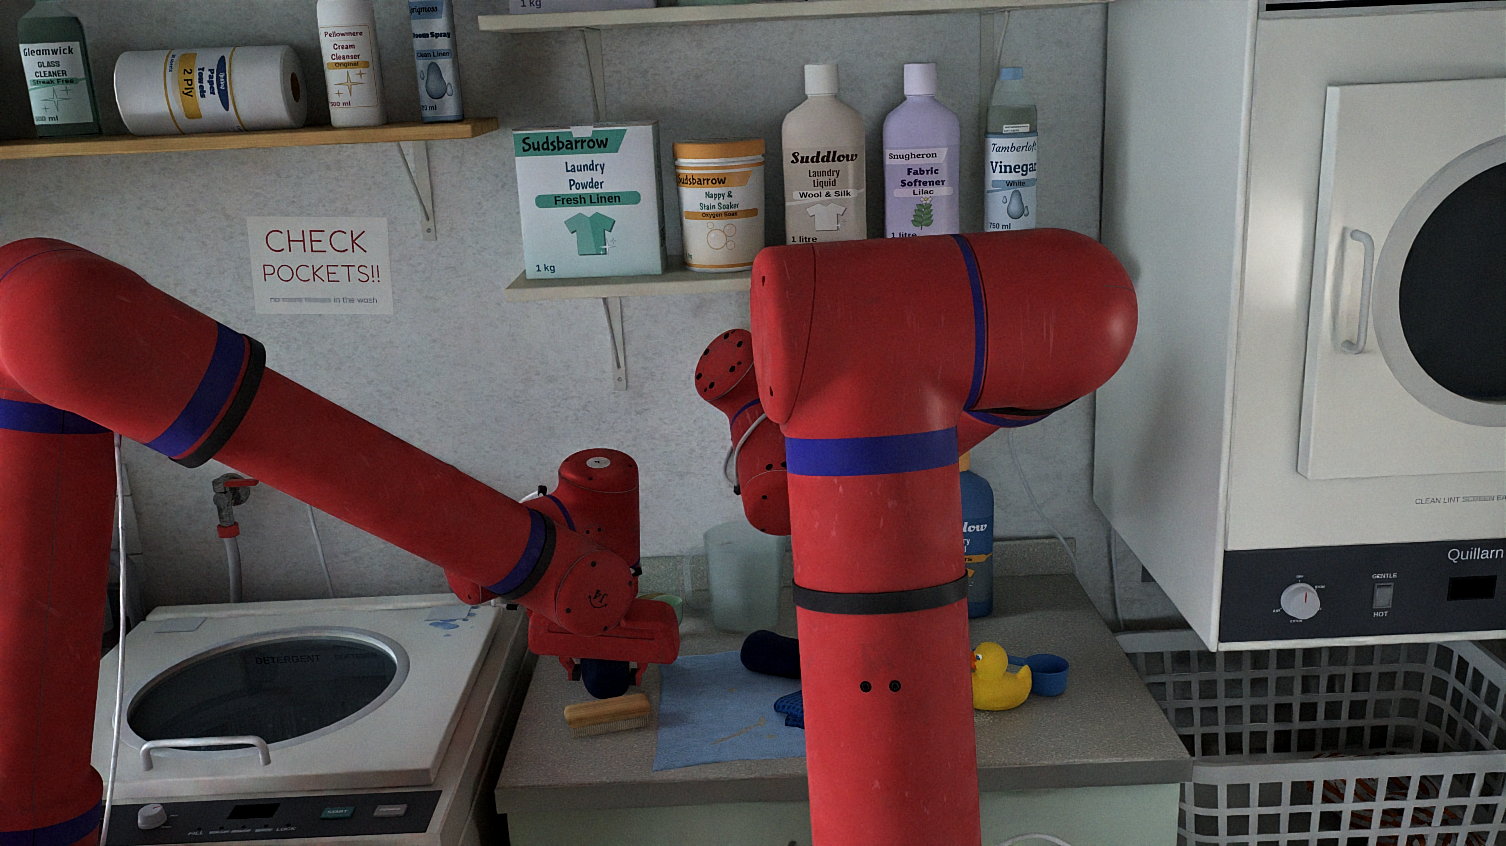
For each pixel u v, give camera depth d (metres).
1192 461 1.581
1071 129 1.922
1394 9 1.344
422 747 1.553
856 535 0.924
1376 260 1.383
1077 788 1.582
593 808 1.560
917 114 1.753
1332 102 1.349
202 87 1.750
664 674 1.817
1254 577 1.521
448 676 1.729
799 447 0.947
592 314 1.991
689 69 1.891
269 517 2.078
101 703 1.698
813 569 0.948
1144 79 1.701
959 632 0.954
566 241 1.787
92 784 1.301
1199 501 1.563
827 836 0.967
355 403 2.026
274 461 1.193
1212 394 1.502
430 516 1.293
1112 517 1.951
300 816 1.465
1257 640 1.545
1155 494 1.735
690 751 1.612
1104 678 1.751
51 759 1.244
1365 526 1.505
